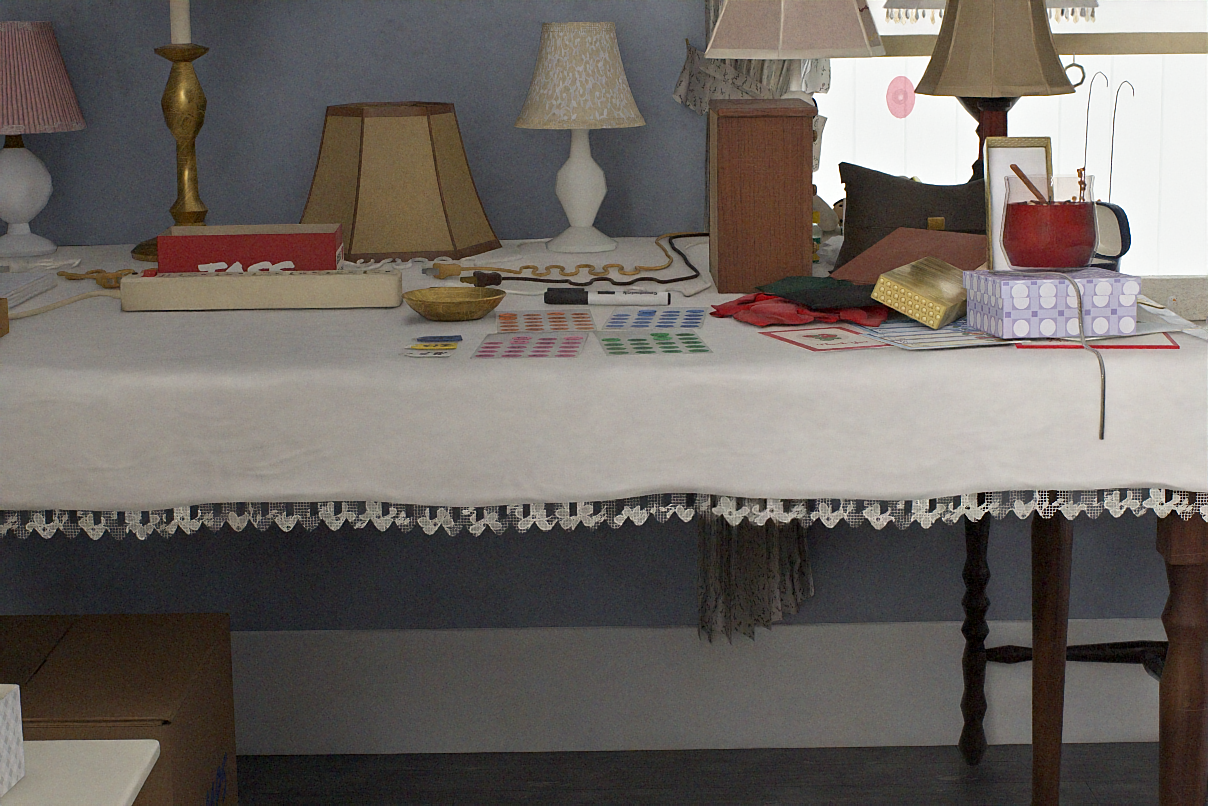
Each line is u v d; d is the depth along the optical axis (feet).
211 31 10.536
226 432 6.757
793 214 8.208
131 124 10.611
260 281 7.990
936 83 9.038
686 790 10.566
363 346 7.175
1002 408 6.757
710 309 7.891
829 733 11.115
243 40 10.544
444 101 10.601
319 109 10.604
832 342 7.080
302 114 10.608
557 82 9.433
